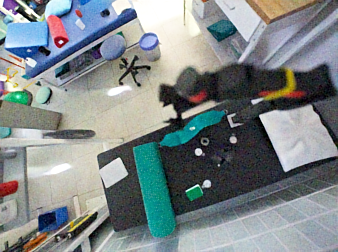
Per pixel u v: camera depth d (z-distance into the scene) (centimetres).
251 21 55.8
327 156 46.6
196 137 66.0
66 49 115.6
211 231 54.7
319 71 19.1
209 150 63.4
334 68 57.6
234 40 89.8
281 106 26.3
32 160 157.9
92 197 129.0
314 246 33.3
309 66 68.0
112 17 109.6
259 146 58.9
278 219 46.7
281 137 50.8
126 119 139.5
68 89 170.0
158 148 68.2
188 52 141.3
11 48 110.0
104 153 75.2
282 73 18.0
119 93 148.9
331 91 17.7
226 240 47.1
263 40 90.5
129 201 66.0
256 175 56.4
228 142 62.2
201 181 61.1
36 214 139.4
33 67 120.4
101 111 149.2
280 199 56.4
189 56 139.9
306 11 53.9
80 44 116.2
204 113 67.1
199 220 65.5
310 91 18.6
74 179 138.1
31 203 144.2
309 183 58.1
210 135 64.8
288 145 49.4
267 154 57.4
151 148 61.7
